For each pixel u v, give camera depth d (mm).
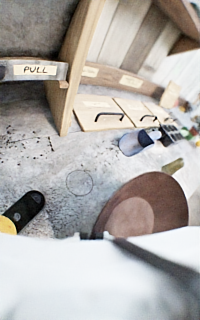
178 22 283
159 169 336
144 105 550
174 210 175
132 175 284
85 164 252
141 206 183
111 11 249
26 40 122
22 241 69
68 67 151
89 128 297
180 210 169
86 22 91
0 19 74
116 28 311
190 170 415
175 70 610
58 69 141
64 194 204
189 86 832
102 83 501
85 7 80
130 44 389
